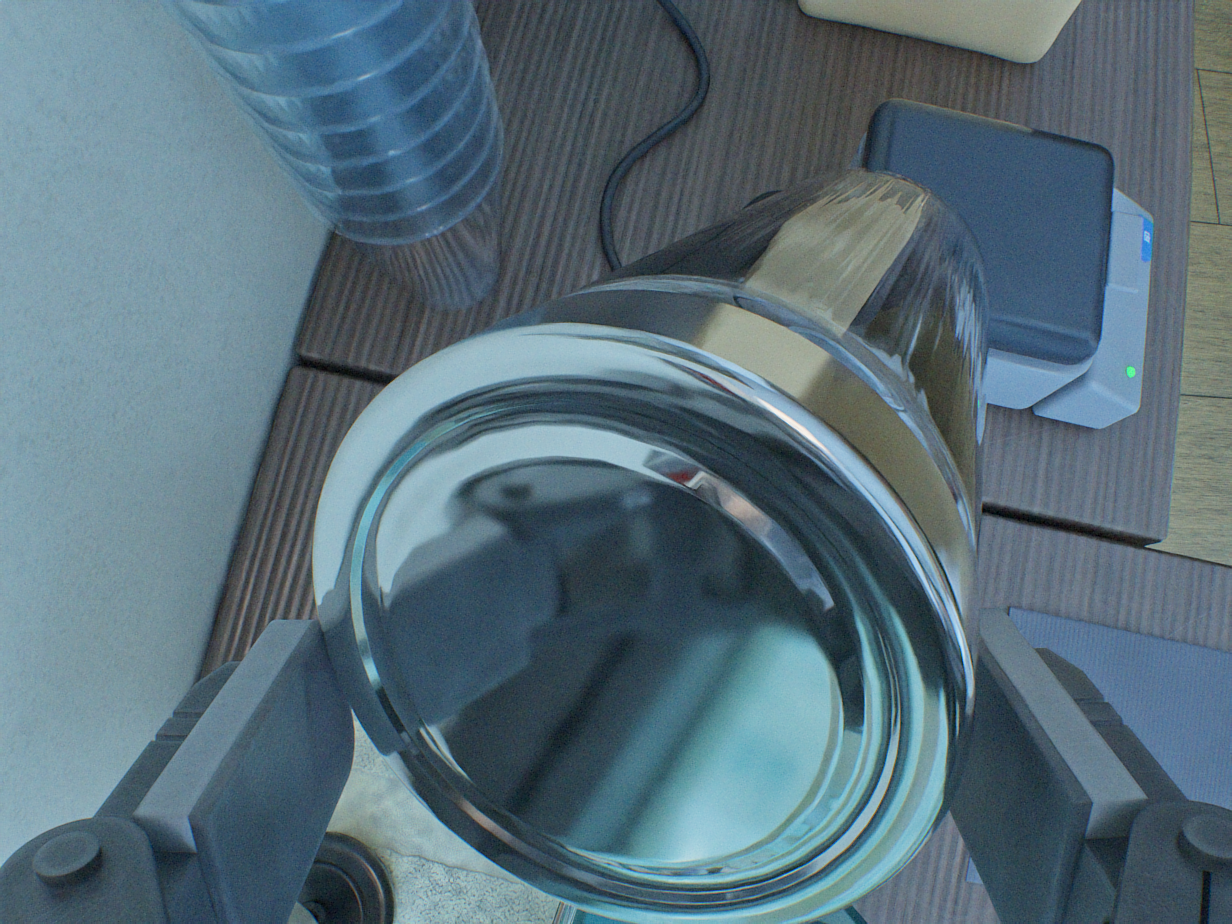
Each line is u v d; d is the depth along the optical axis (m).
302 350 0.498
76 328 0.318
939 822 0.080
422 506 0.088
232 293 0.427
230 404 0.449
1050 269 0.399
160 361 0.378
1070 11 0.480
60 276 0.303
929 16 0.513
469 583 0.089
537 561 0.085
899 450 0.077
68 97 0.285
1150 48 0.537
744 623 0.079
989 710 0.090
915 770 0.078
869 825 0.082
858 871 0.084
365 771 0.448
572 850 0.099
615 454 0.077
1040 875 0.077
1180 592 0.467
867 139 0.425
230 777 0.077
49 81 0.275
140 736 0.422
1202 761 0.446
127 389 0.358
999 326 0.395
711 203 0.514
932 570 0.071
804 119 0.526
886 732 0.078
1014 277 0.398
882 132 0.416
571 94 0.530
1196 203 1.490
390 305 0.503
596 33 0.539
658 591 0.081
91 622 0.364
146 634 0.411
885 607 0.073
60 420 0.320
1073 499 0.478
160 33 0.325
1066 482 0.480
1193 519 1.377
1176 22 0.541
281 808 0.088
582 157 0.521
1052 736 0.080
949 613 0.072
